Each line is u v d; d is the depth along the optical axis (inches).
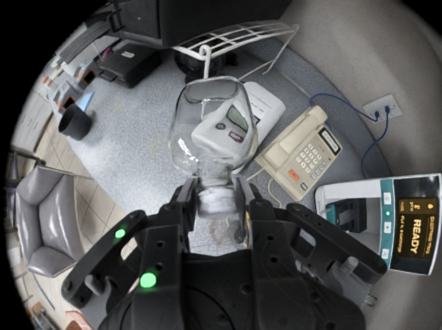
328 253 2.25
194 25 3.05
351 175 17.93
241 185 3.73
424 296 6.95
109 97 7.51
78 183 27.61
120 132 8.85
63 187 15.34
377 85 8.37
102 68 4.50
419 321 5.38
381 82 7.68
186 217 2.94
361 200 13.17
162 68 9.36
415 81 4.22
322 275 2.44
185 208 2.90
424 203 5.35
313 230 2.43
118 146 8.94
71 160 24.69
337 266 2.04
